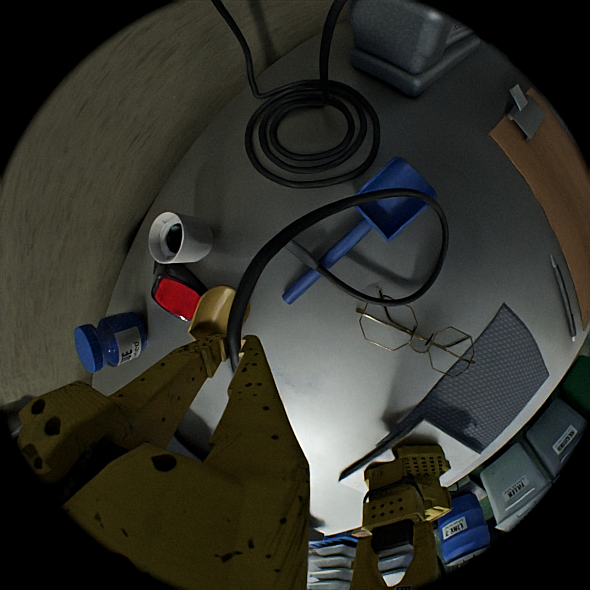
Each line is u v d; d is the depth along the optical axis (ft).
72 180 0.414
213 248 0.744
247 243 0.715
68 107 0.212
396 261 0.625
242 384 0.199
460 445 0.605
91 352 0.572
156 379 0.190
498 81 0.361
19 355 0.449
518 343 0.546
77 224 0.549
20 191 0.230
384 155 0.582
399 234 0.612
